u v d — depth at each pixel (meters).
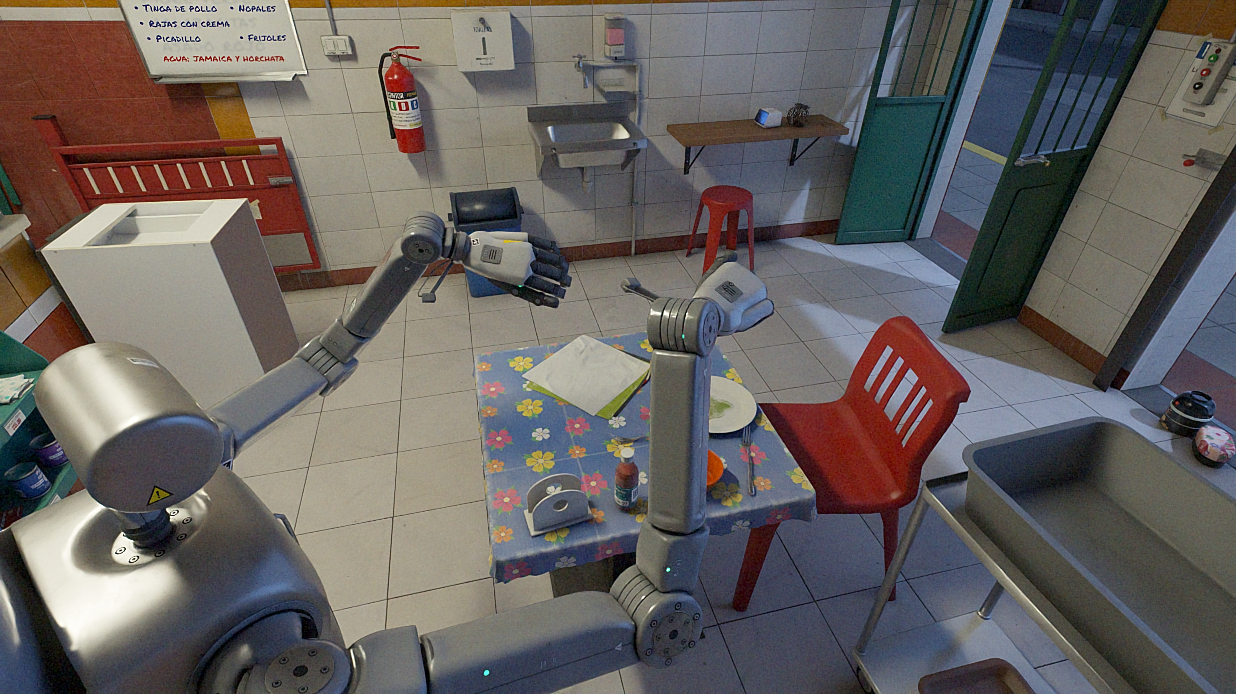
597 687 1.724
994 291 3.142
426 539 2.119
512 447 1.441
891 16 3.261
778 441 1.467
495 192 3.227
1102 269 2.828
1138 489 1.258
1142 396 2.793
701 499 0.889
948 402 1.561
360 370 2.888
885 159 3.729
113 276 2.160
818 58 3.475
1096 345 2.901
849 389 2.004
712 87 3.418
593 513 1.286
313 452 2.452
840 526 2.181
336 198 3.258
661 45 3.227
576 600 0.869
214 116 2.922
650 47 3.220
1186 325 2.668
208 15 2.701
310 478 2.341
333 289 3.495
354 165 3.189
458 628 0.803
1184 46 2.423
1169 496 1.210
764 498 1.324
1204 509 1.160
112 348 0.714
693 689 1.723
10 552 0.790
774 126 3.431
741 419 1.513
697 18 3.198
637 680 1.741
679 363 0.828
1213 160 2.371
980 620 1.744
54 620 0.647
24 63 2.658
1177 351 2.761
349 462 2.409
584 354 1.739
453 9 2.892
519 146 3.337
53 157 2.867
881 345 1.862
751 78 3.443
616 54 3.089
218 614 0.690
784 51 3.405
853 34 3.449
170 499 0.656
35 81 2.701
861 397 1.947
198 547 0.722
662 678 1.746
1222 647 1.048
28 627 0.635
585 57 3.092
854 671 1.772
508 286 1.245
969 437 2.561
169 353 2.358
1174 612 1.096
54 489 1.857
